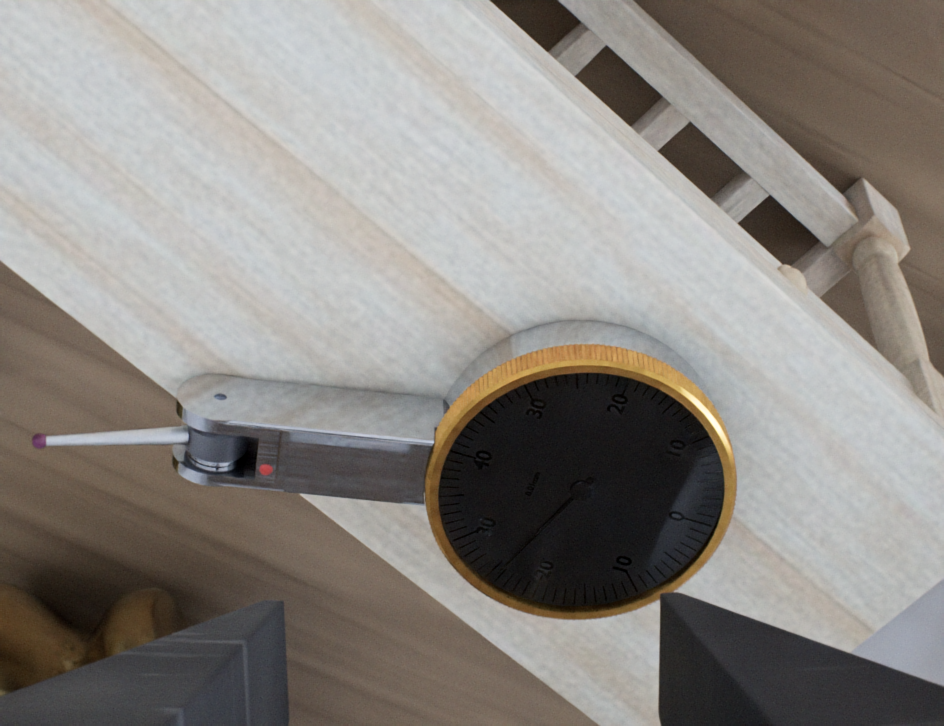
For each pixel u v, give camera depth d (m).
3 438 0.435
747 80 0.404
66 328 0.424
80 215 0.316
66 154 0.312
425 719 0.468
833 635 0.352
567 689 0.355
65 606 0.453
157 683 0.166
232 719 0.175
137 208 0.316
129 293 0.322
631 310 0.325
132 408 0.433
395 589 0.453
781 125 0.408
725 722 0.168
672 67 0.389
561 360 0.314
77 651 0.426
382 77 0.308
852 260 0.401
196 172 0.314
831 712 0.154
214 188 0.315
